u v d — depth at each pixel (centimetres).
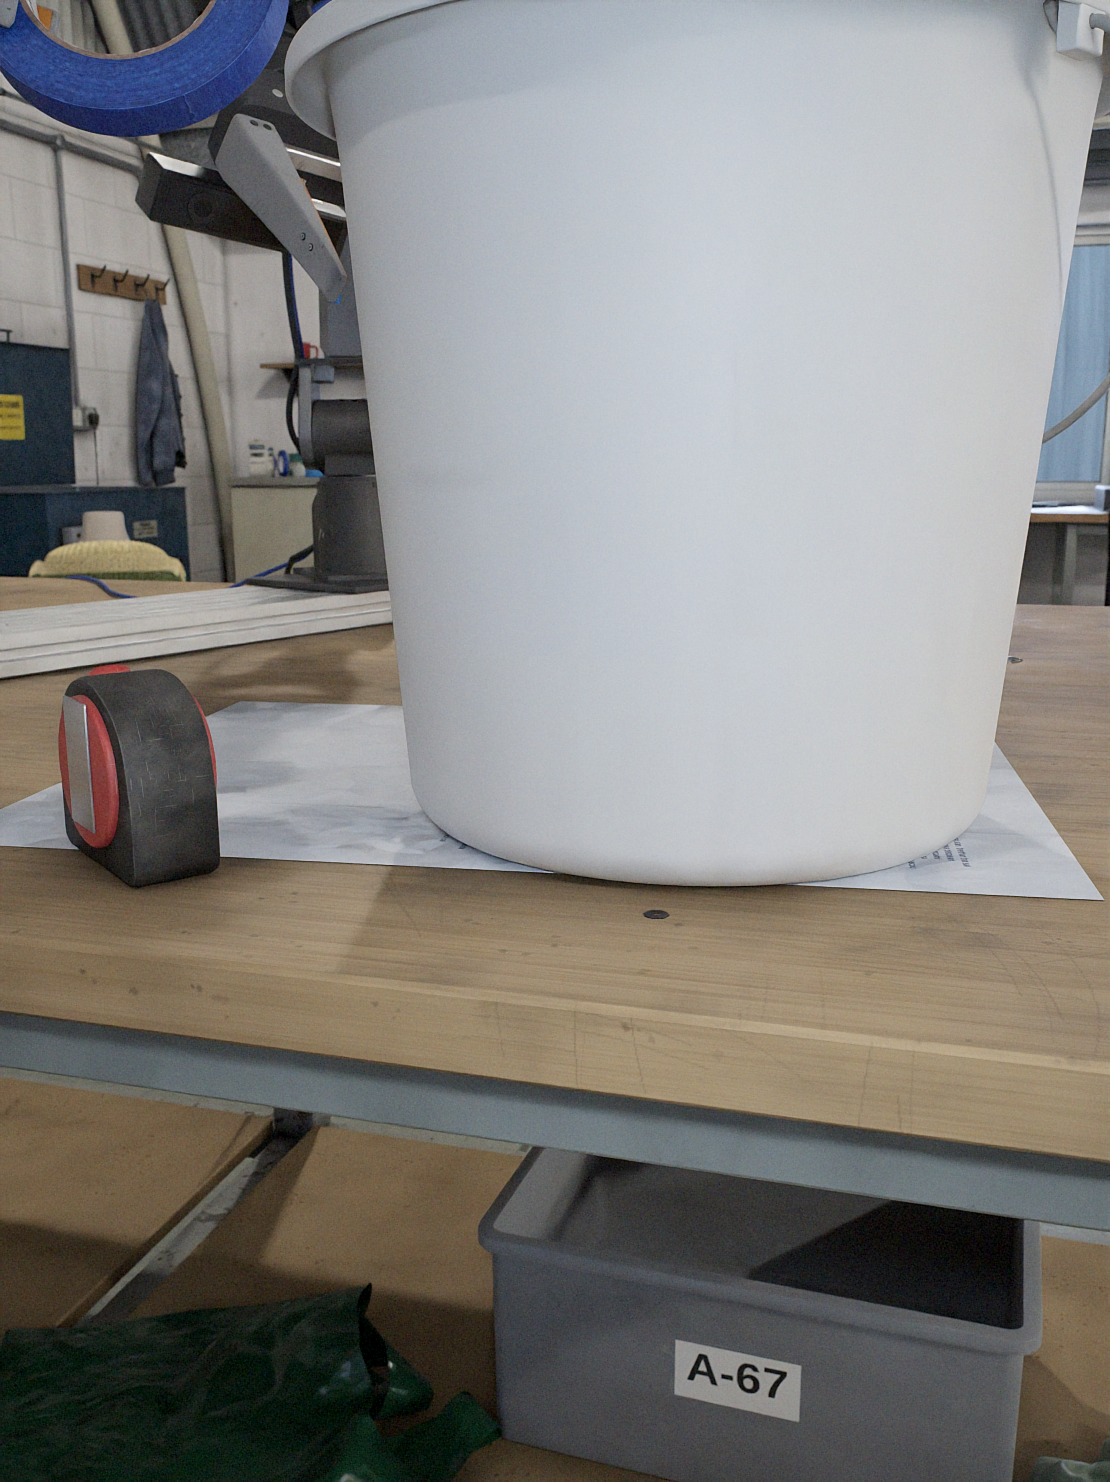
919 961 38.5
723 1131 41.2
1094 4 37.8
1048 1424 105.4
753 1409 95.8
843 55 36.6
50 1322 118.2
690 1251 126.1
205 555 650.6
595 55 37.1
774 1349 94.3
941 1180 39.5
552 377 40.1
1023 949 39.4
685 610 41.0
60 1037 47.9
